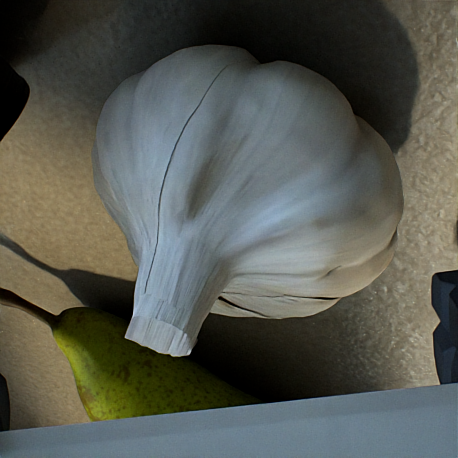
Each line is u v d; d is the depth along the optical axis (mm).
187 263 165
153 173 164
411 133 191
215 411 89
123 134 171
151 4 188
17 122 224
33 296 273
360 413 85
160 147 164
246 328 253
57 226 247
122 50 199
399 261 218
